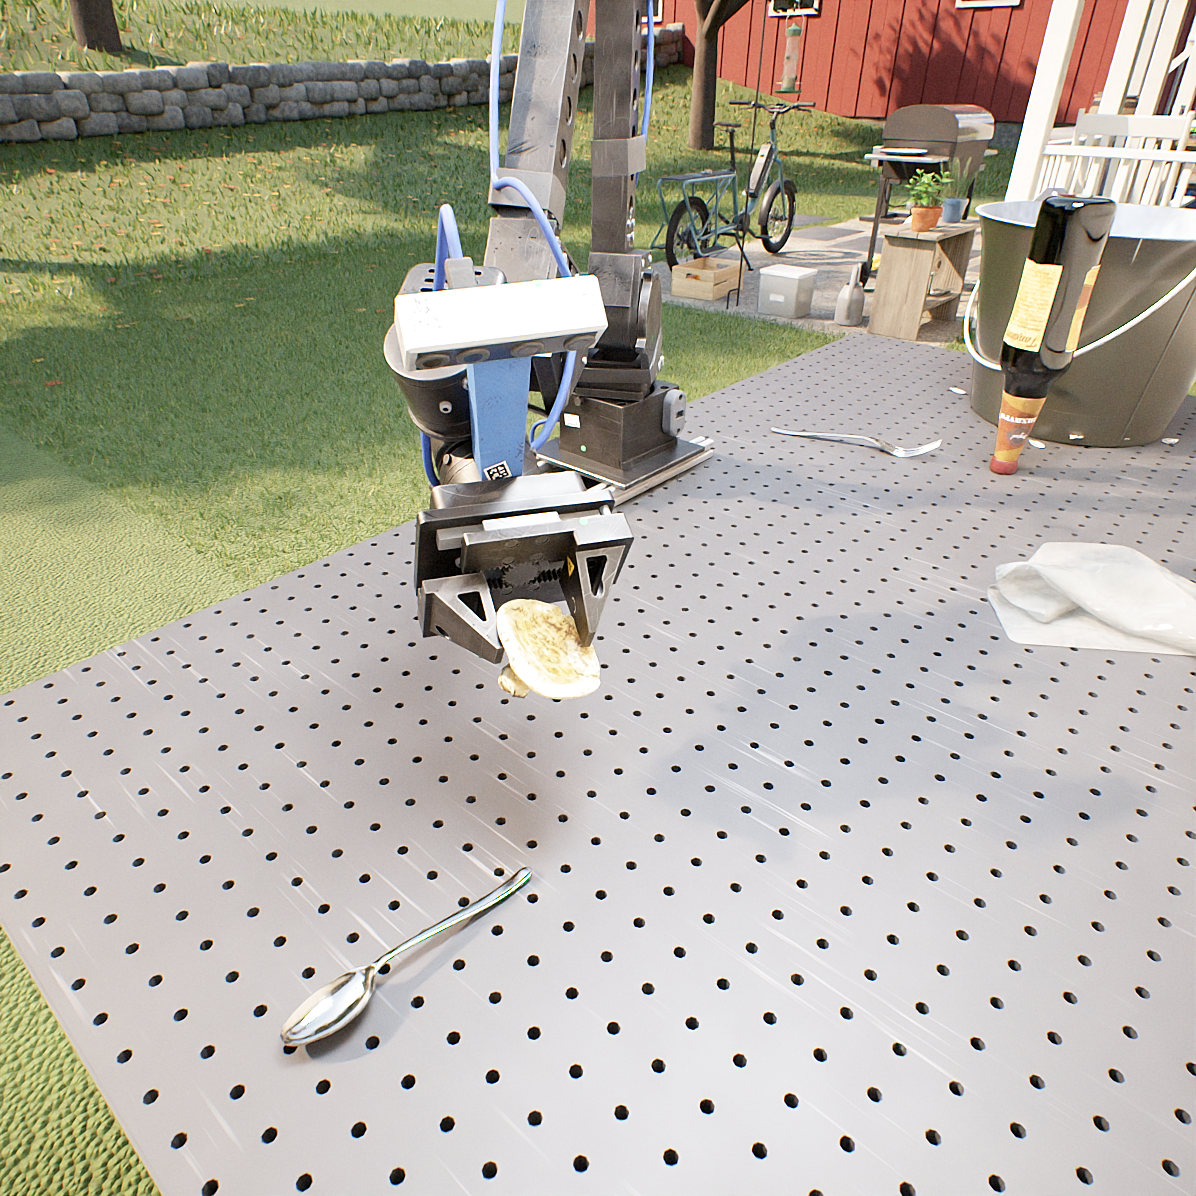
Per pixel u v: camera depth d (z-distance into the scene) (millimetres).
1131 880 431
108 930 402
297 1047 359
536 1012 368
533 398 3428
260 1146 320
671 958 391
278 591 674
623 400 806
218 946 395
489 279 416
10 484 2674
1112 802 478
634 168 699
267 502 2535
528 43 502
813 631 628
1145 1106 334
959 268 4450
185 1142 328
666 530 769
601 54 655
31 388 3513
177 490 2638
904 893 424
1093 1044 356
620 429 801
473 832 457
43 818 463
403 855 443
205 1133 324
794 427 1004
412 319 339
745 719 540
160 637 617
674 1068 347
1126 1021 365
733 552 734
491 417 399
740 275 4793
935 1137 328
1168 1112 332
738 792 484
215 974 383
